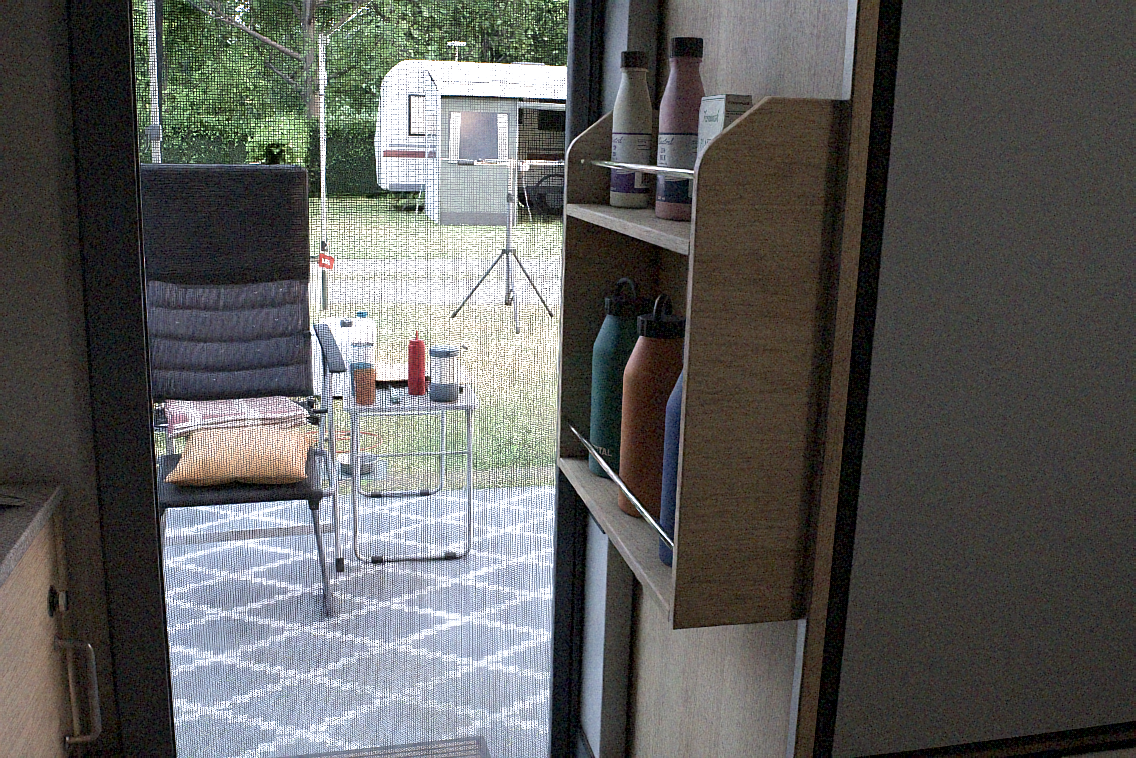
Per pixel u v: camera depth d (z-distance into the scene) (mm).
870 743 843
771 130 721
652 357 961
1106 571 858
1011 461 812
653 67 1130
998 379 793
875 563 805
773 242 739
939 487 803
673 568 787
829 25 749
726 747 978
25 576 1071
